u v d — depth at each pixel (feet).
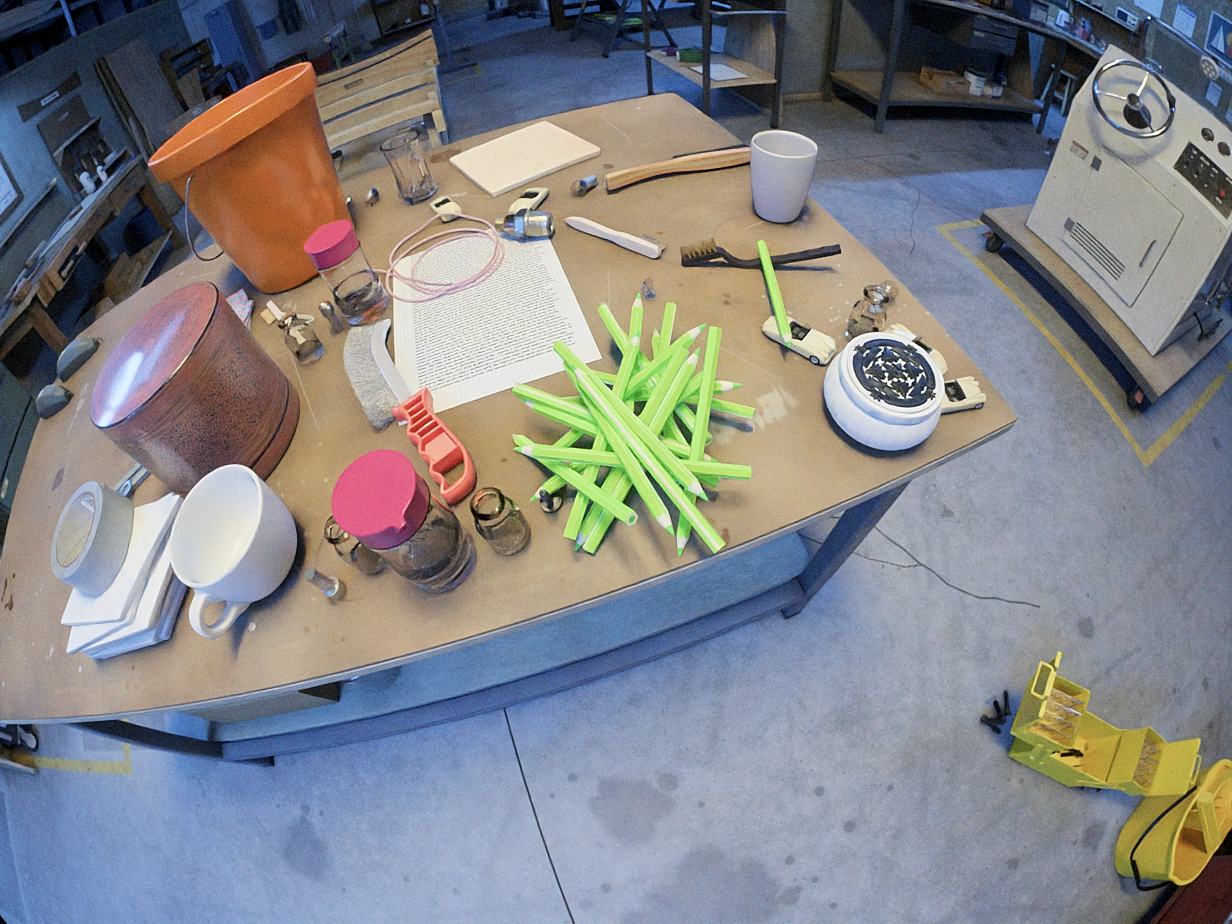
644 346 1.628
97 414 1.021
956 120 8.604
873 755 2.939
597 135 2.593
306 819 2.870
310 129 1.670
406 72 6.996
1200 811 1.252
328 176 1.897
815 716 3.161
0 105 2.850
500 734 3.282
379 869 2.683
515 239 2.040
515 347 1.674
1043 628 3.190
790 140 1.822
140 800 2.707
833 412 1.338
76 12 7.493
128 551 1.122
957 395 1.388
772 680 3.345
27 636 1.125
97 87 6.345
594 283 1.827
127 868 2.181
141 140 8.816
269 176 1.594
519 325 1.733
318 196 1.867
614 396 1.247
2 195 3.818
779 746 3.078
